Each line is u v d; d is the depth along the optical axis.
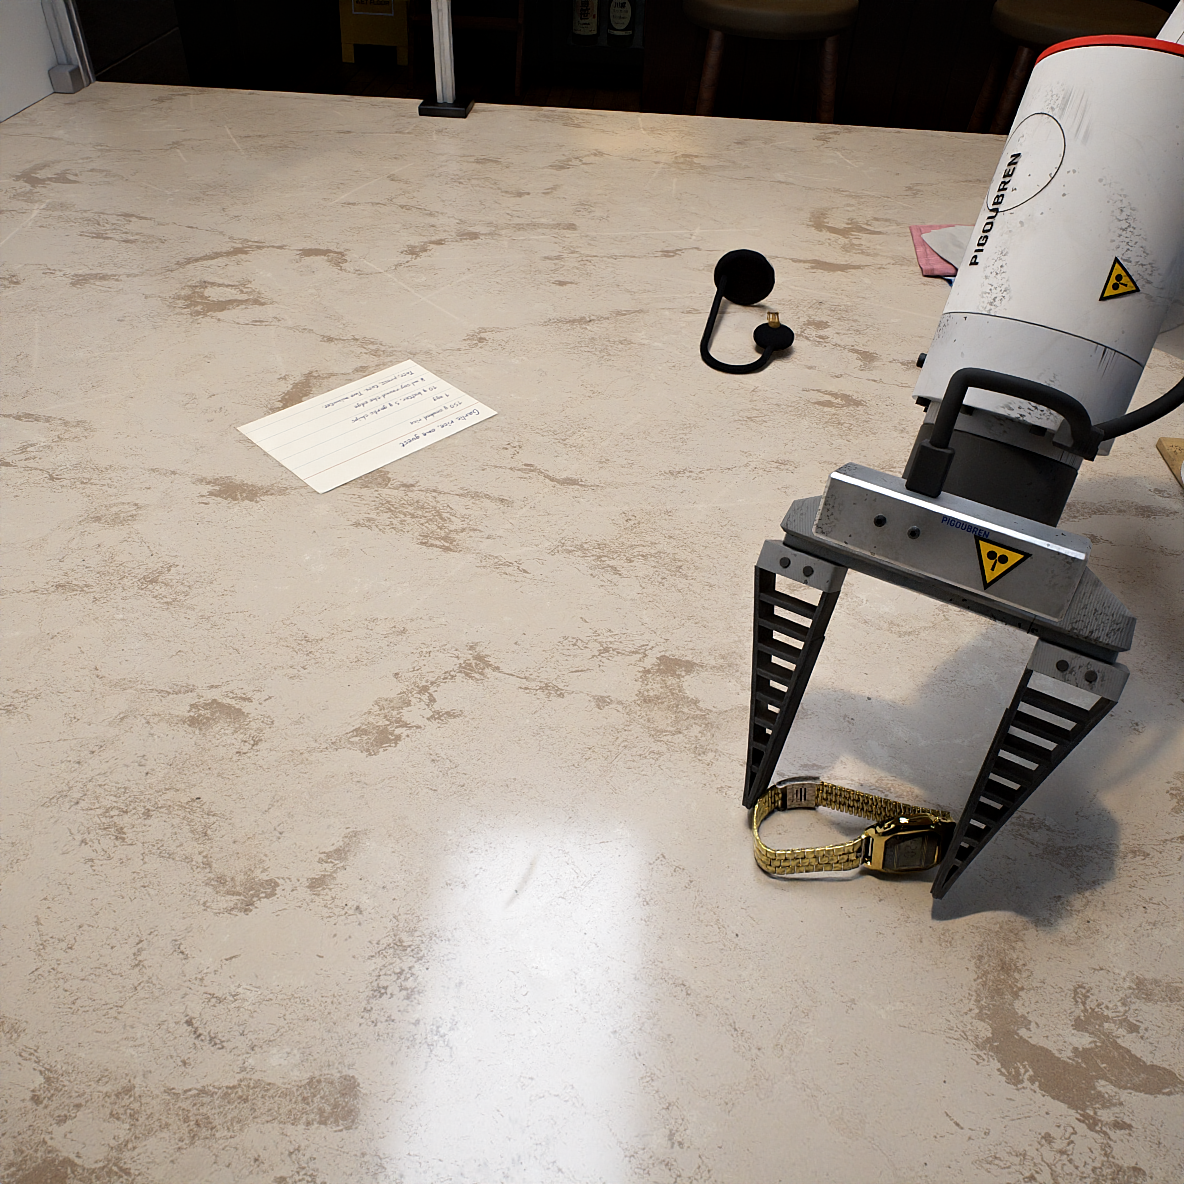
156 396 0.721
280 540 0.601
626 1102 0.364
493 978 0.398
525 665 0.529
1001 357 0.370
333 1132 0.353
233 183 1.044
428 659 0.530
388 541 0.604
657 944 0.411
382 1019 0.384
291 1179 0.341
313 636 0.541
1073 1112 0.366
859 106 2.389
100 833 0.442
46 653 0.524
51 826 0.444
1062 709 0.391
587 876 0.434
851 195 1.077
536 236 0.964
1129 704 0.522
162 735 0.486
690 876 0.436
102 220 0.960
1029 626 0.401
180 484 0.641
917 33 2.278
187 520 0.613
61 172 1.054
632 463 0.676
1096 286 0.358
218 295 0.846
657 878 0.435
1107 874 0.444
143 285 0.856
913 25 2.268
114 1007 0.384
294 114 1.227
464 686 0.517
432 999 0.391
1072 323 0.361
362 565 0.587
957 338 0.385
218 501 0.629
